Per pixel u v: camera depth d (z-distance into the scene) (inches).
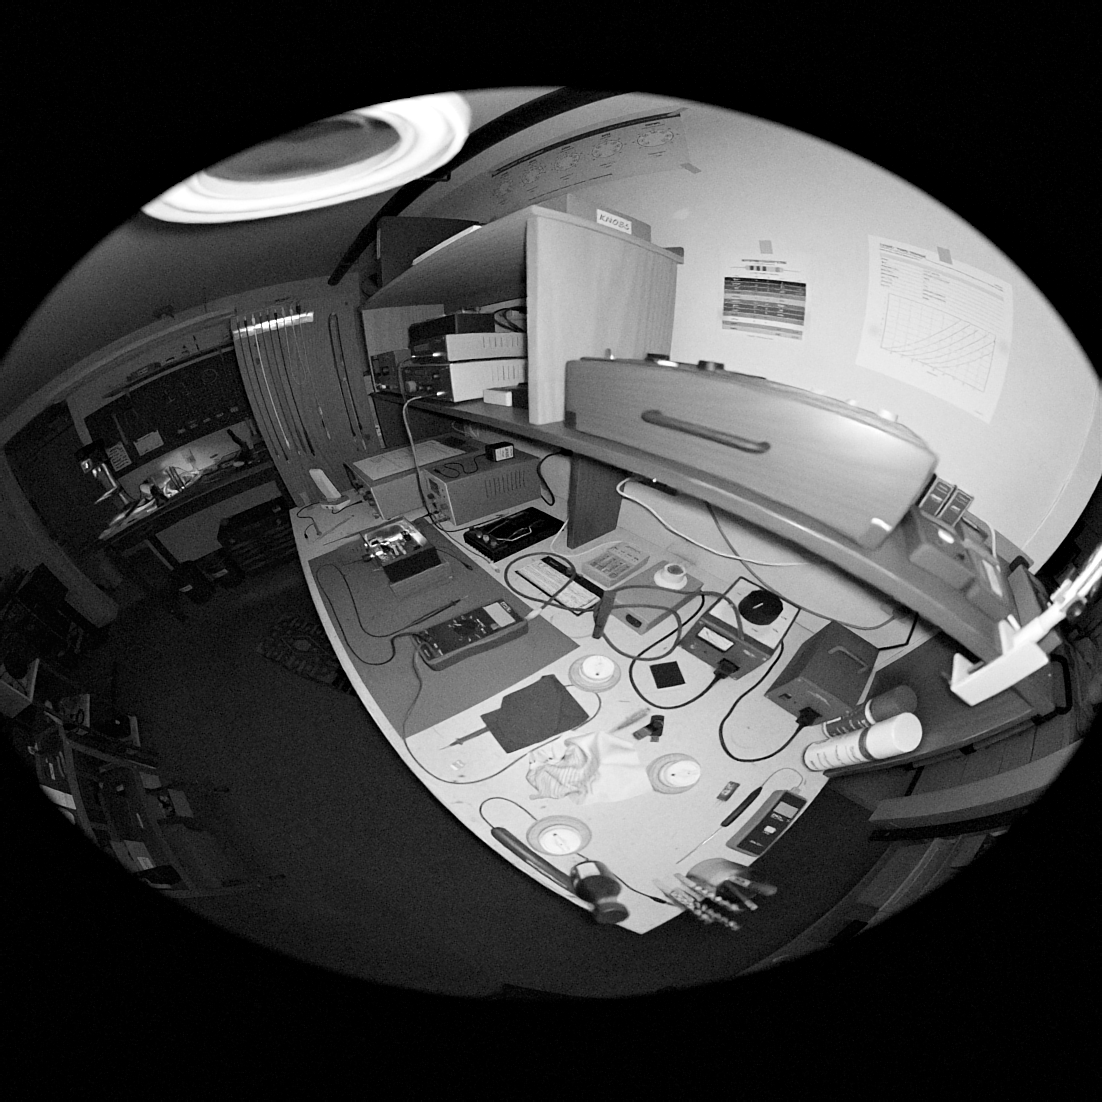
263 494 68.94
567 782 11.43
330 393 29.39
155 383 29.52
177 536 55.05
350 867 15.11
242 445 53.99
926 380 6.84
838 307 7.82
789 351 12.07
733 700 16.09
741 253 8.67
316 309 20.48
